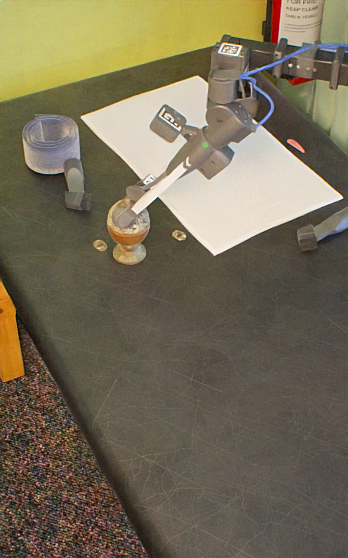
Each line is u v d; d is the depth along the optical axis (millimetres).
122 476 1330
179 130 1431
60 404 2360
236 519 1270
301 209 1730
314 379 1447
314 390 1431
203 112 1954
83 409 1418
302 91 2484
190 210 1727
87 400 1423
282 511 1278
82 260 1638
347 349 1491
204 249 1659
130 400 1418
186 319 1538
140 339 1506
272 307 1557
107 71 2226
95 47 2165
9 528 2104
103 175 1809
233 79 1350
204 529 1260
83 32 2122
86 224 1707
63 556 2054
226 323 1531
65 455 2249
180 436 1370
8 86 2125
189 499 1294
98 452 1375
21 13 2016
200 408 1407
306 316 1542
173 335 1512
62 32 2096
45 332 1526
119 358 1478
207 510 1281
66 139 1793
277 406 1409
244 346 1495
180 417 1395
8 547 2069
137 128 1913
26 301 1579
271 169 1816
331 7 2120
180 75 2066
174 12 2202
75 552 2062
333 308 1555
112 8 2115
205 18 2255
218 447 1356
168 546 1245
